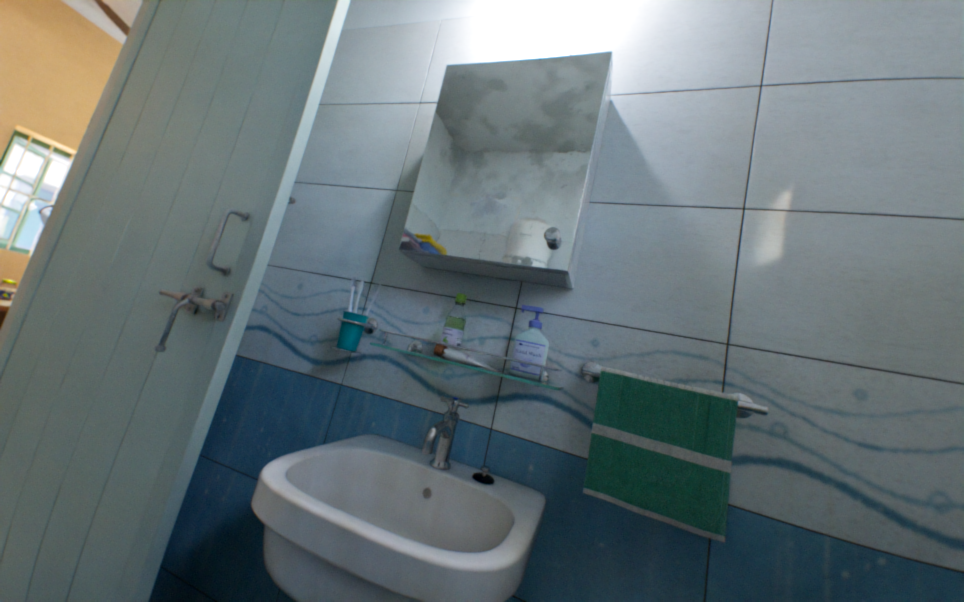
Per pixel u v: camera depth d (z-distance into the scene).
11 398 0.940
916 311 0.658
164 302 0.827
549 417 0.798
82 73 2.679
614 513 0.722
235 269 0.771
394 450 0.810
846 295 0.693
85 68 2.689
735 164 0.804
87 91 2.717
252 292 0.764
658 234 0.818
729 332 0.734
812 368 0.682
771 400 0.689
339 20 0.875
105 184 1.030
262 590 0.912
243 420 1.050
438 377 0.899
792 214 0.749
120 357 0.831
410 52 1.184
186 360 0.760
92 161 1.085
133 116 1.066
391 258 1.027
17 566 0.788
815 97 0.788
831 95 0.779
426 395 0.898
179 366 0.762
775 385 0.692
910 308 0.661
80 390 0.851
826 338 0.686
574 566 0.723
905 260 0.679
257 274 0.768
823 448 0.652
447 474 0.738
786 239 0.742
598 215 0.870
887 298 0.674
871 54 0.775
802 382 0.682
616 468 0.668
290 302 1.101
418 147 1.088
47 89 2.530
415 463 0.761
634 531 0.706
